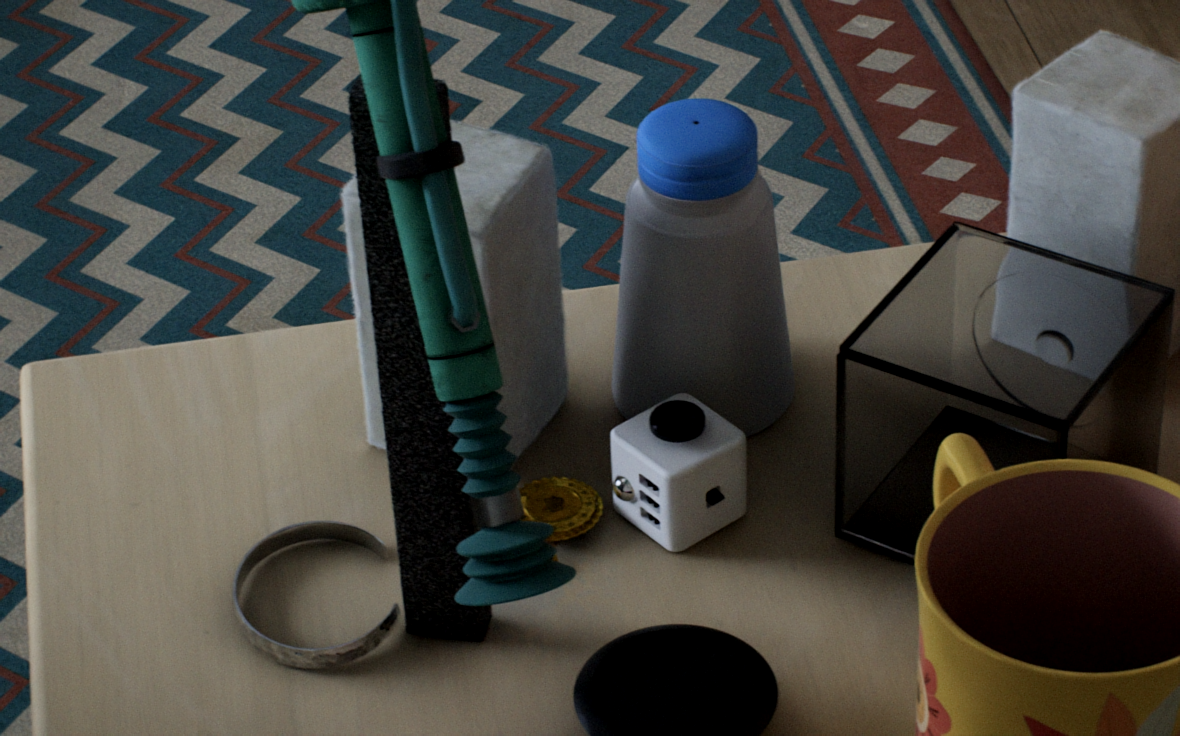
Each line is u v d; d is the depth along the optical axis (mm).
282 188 2640
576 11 2855
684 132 957
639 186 979
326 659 925
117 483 1003
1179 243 1001
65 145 2710
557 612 943
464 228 785
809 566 955
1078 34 2798
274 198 2628
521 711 909
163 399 1037
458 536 906
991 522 838
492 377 789
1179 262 1007
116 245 2583
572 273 2524
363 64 776
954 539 830
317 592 956
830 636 929
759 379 997
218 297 2517
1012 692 781
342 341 1059
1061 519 844
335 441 1015
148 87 2782
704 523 962
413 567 918
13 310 2516
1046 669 771
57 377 1050
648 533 968
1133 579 849
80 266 2562
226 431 1022
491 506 795
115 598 958
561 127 2698
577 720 905
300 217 2603
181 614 950
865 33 2803
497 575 792
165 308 2508
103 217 2617
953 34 2794
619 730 874
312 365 1049
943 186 2600
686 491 948
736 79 2751
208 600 955
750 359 990
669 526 956
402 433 885
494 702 913
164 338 2476
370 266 849
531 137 2687
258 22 2863
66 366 1055
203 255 2566
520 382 987
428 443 886
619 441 958
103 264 2562
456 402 792
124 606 955
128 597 958
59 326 2495
